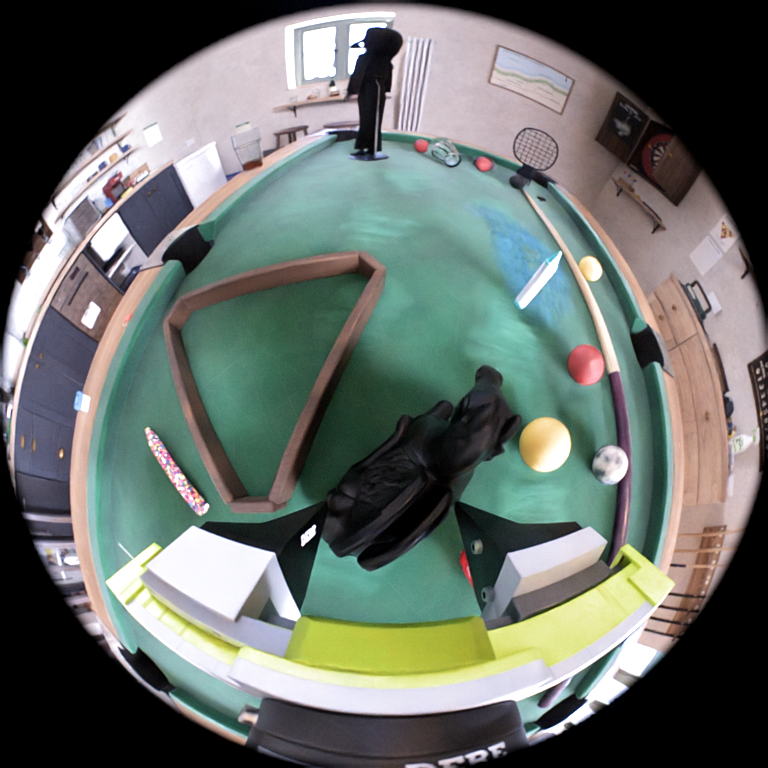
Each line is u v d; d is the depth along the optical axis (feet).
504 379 0.713
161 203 2.795
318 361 0.691
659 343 0.758
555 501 0.582
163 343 0.679
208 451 0.487
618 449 0.514
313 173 1.218
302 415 0.536
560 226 1.245
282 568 0.177
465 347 0.741
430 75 1.977
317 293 0.779
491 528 0.235
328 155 1.422
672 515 0.399
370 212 0.992
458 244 0.938
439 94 2.642
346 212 0.984
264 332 0.715
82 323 1.768
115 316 0.573
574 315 0.865
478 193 1.224
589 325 0.859
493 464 0.619
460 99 2.663
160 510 0.471
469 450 0.255
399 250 0.885
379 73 0.533
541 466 0.509
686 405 1.486
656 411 0.657
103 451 0.400
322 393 0.560
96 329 2.287
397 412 0.655
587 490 0.593
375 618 0.443
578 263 1.061
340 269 0.780
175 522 0.469
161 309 0.702
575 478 0.609
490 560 0.196
